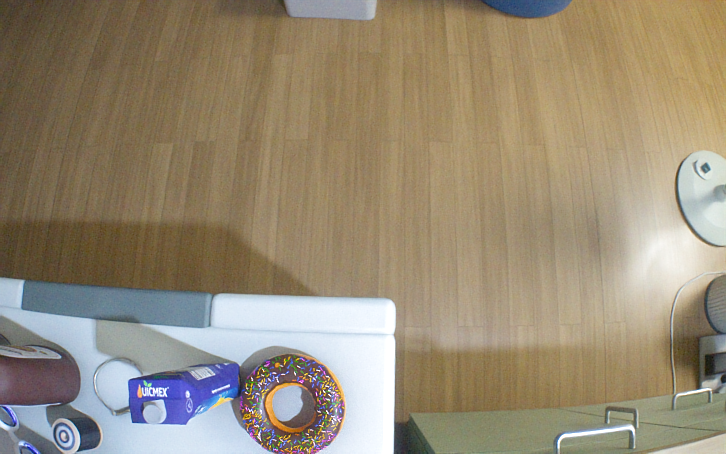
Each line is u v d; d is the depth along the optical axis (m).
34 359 0.398
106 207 1.481
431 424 0.976
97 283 1.410
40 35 1.715
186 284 1.408
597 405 1.182
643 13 1.689
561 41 1.636
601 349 1.335
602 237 1.431
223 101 1.579
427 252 1.426
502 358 1.337
